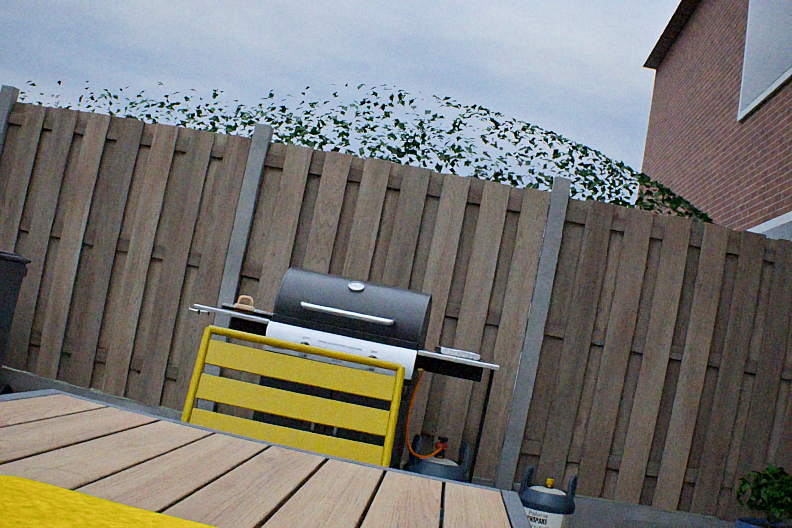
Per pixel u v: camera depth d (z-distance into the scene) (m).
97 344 5.086
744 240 4.793
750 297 4.765
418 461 4.180
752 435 4.701
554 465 4.791
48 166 5.196
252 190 5.047
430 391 4.919
